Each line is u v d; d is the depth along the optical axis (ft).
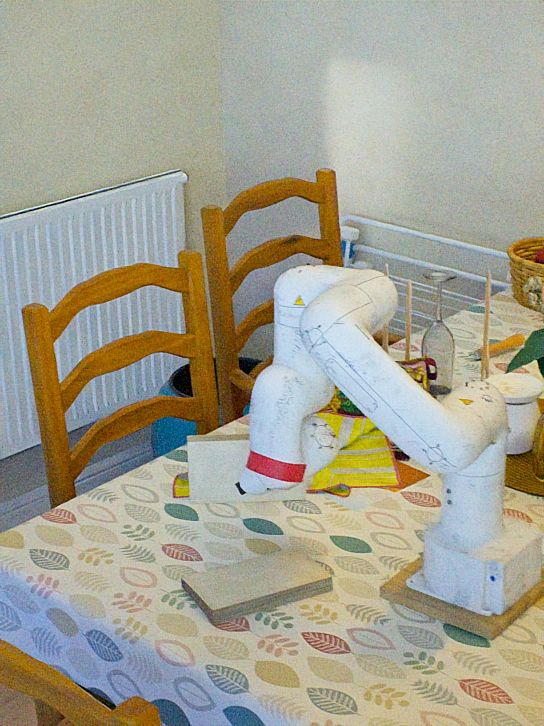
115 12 11.052
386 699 5.399
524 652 5.671
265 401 5.961
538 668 5.567
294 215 11.920
